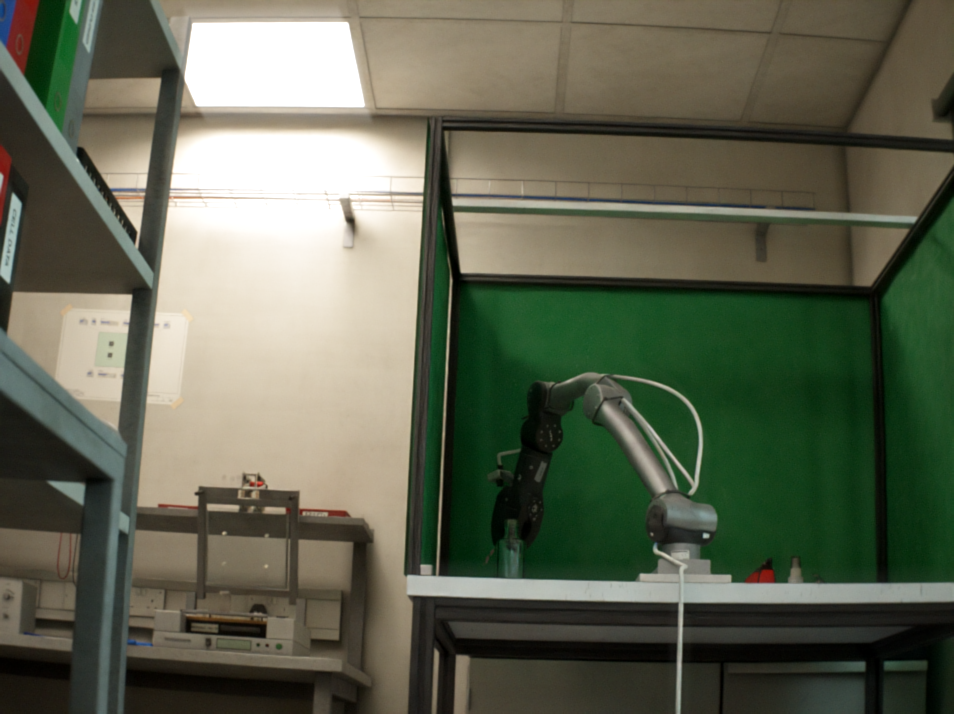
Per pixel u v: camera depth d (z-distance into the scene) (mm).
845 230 4439
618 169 4512
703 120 4492
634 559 3132
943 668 3208
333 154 4549
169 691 4073
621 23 3921
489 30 4000
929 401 2806
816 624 2244
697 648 3022
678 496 2393
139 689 4075
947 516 2646
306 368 4348
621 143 4538
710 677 3208
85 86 1893
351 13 3924
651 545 3142
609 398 2609
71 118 1841
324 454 4270
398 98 4451
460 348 3289
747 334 3273
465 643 3045
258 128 4583
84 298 4430
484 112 4520
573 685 3212
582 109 4471
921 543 2806
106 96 4471
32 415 856
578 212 2926
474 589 2273
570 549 3148
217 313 4405
